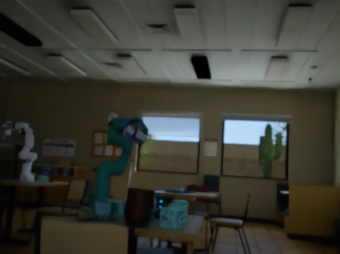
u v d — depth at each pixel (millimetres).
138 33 5474
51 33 5770
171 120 8921
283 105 8567
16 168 9372
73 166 8580
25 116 9623
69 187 4575
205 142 8753
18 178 5297
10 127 5143
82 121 9342
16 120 9651
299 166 8332
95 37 5527
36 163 8865
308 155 8331
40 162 9386
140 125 2033
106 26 5317
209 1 4355
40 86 9664
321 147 8307
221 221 4571
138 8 4668
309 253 5228
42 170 8712
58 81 9112
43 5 4762
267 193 8371
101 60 7066
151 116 9033
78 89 9474
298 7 4261
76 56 6913
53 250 1313
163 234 1662
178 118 8911
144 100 9142
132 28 5349
